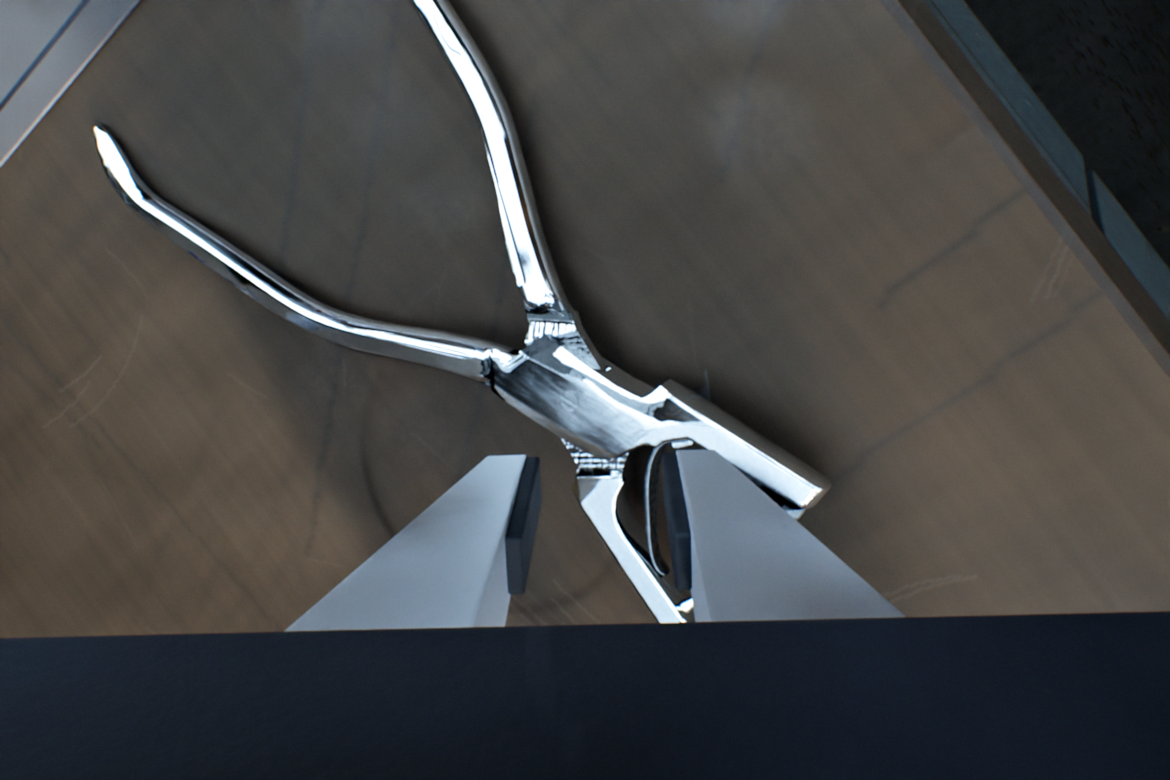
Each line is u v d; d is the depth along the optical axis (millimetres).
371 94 227
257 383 260
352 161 233
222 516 276
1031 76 991
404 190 230
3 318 286
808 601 105
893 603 214
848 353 204
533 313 216
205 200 251
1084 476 194
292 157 239
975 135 186
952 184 189
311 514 264
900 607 213
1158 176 974
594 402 211
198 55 241
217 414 267
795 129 197
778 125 197
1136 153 975
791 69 194
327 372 251
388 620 104
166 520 284
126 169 252
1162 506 190
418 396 243
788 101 196
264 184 244
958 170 188
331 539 264
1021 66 991
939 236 192
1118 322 185
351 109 230
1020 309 190
